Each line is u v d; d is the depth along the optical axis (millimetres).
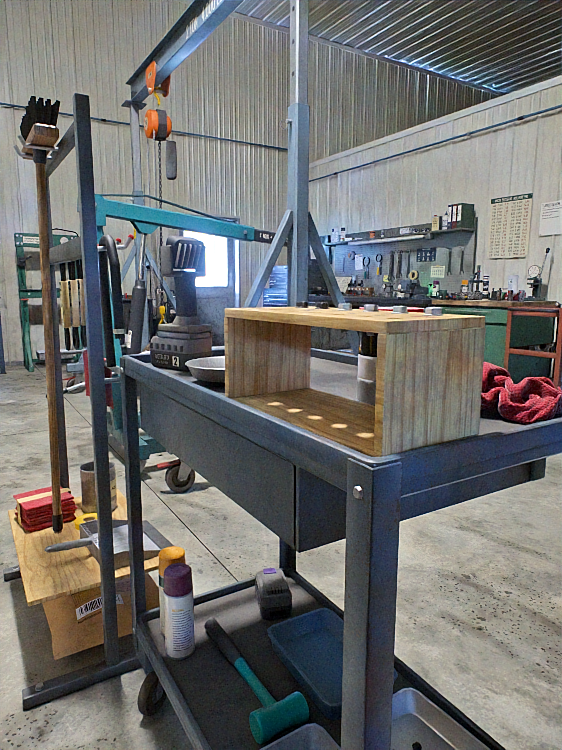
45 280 1488
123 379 1178
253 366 786
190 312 1094
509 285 4893
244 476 700
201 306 8263
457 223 5487
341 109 8874
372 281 6987
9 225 6594
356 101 9026
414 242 6292
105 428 1301
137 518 1267
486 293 5102
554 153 4815
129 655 1438
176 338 1091
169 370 1100
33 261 6790
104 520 1332
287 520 611
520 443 576
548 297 4957
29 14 6394
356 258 7225
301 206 2741
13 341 6799
